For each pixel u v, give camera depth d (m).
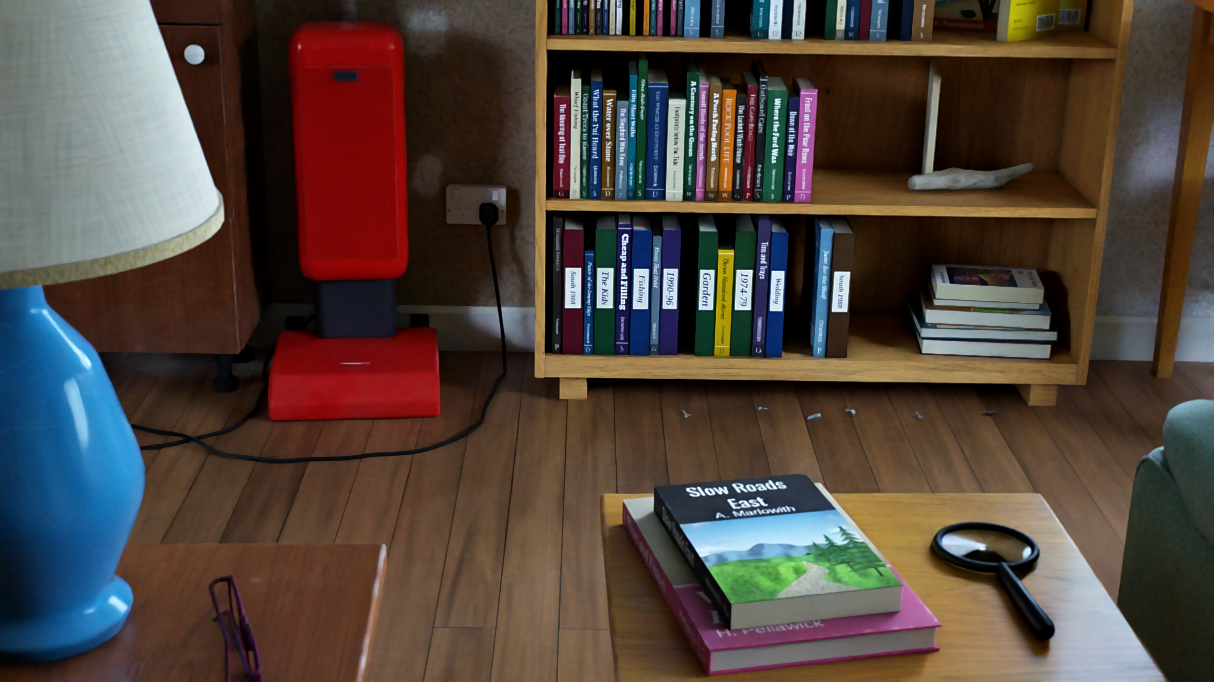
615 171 2.892
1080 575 1.348
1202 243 3.221
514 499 2.631
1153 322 3.263
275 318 3.245
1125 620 1.280
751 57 3.074
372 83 2.881
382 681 2.115
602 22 2.840
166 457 2.761
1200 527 1.384
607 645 2.209
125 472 1.072
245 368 3.158
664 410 2.996
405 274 3.229
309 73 2.863
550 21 2.976
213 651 1.095
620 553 1.369
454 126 3.131
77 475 1.040
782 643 1.196
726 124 2.865
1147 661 1.222
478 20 3.065
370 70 2.873
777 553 1.278
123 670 1.071
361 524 2.538
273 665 1.080
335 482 2.680
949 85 3.095
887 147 3.133
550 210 3.169
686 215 3.175
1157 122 3.140
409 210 3.186
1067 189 3.029
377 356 3.010
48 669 1.071
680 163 2.884
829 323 2.986
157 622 1.130
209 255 2.878
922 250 3.202
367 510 2.584
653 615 1.273
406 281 3.234
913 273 3.218
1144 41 3.088
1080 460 2.818
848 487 2.697
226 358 3.025
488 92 3.110
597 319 2.980
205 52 2.760
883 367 3.001
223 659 1.086
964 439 2.894
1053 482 2.731
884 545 1.392
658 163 2.887
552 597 2.331
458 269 3.226
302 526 2.528
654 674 1.192
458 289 3.240
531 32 3.073
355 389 2.925
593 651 2.194
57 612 1.080
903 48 2.807
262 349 3.258
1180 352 3.283
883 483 2.714
